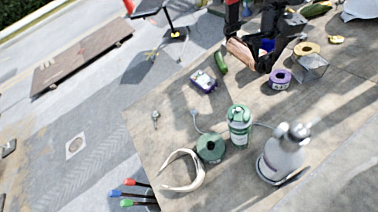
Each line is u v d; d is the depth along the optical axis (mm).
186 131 654
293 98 594
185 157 593
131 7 3832
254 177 490
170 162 588
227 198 480
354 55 616
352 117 500
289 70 668
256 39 422
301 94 593
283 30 359
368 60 588
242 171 509
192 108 711
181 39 2636
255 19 936
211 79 729
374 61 579
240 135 436
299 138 223
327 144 480
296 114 557
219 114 651
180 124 682
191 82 799
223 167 533
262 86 664
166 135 673
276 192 453
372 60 583
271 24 407
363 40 641
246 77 716
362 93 530
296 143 235
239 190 483
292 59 682
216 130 616
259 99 634
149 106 800
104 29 3678
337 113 519
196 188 505
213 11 2734
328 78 596
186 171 563
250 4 2338
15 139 2430
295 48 663
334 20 746
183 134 650
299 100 582
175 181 555
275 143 305
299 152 285
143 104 821
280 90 628
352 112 508
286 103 591
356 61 600
